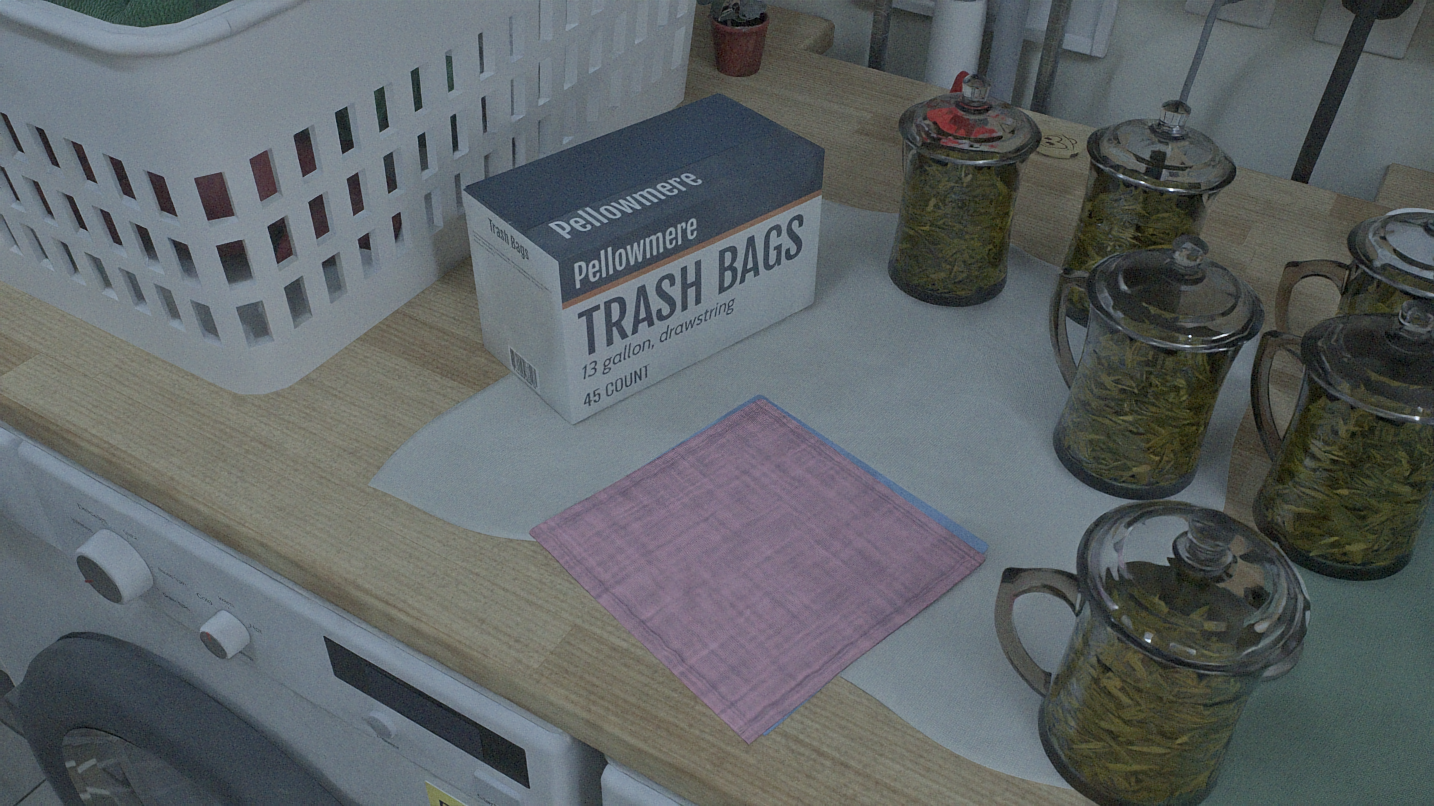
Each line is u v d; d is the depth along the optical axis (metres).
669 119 0.808
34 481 0.832
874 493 0.714
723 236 0.757
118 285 0.767
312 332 0.778
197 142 0.642
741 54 1.113
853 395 0.785
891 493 0.714
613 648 0.628
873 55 1.181
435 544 0.680
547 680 0.612
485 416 0.762
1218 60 1.064
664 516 0.696
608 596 0.651
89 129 0.664
